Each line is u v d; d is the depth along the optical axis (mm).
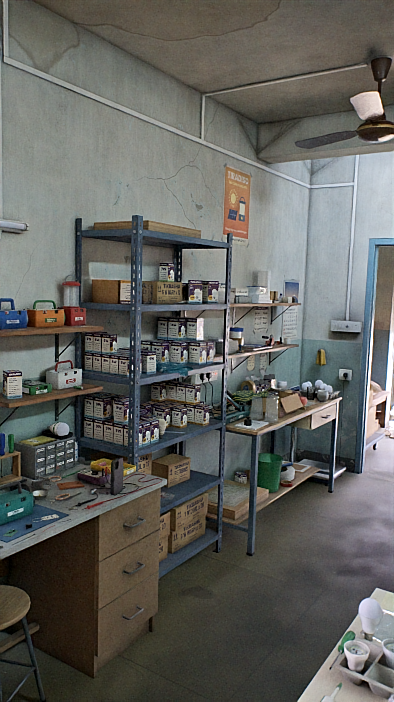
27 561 2623
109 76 3035
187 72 3388
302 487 4887
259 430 3518
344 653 1381
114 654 2583
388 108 3879
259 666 2557
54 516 2220
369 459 5767
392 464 5623
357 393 5239
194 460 4077
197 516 3521
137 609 2630
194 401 3440
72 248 2923
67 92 2806
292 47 2997
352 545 3801
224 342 3524
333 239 5246
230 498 3907
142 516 2598
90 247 3029
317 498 4640
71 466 2826
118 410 2919
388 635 1524
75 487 2542
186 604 3035
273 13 2636
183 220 3707
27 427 2783
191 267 3830
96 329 2804
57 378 2747
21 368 2720
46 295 2808
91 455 3078
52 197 2785
